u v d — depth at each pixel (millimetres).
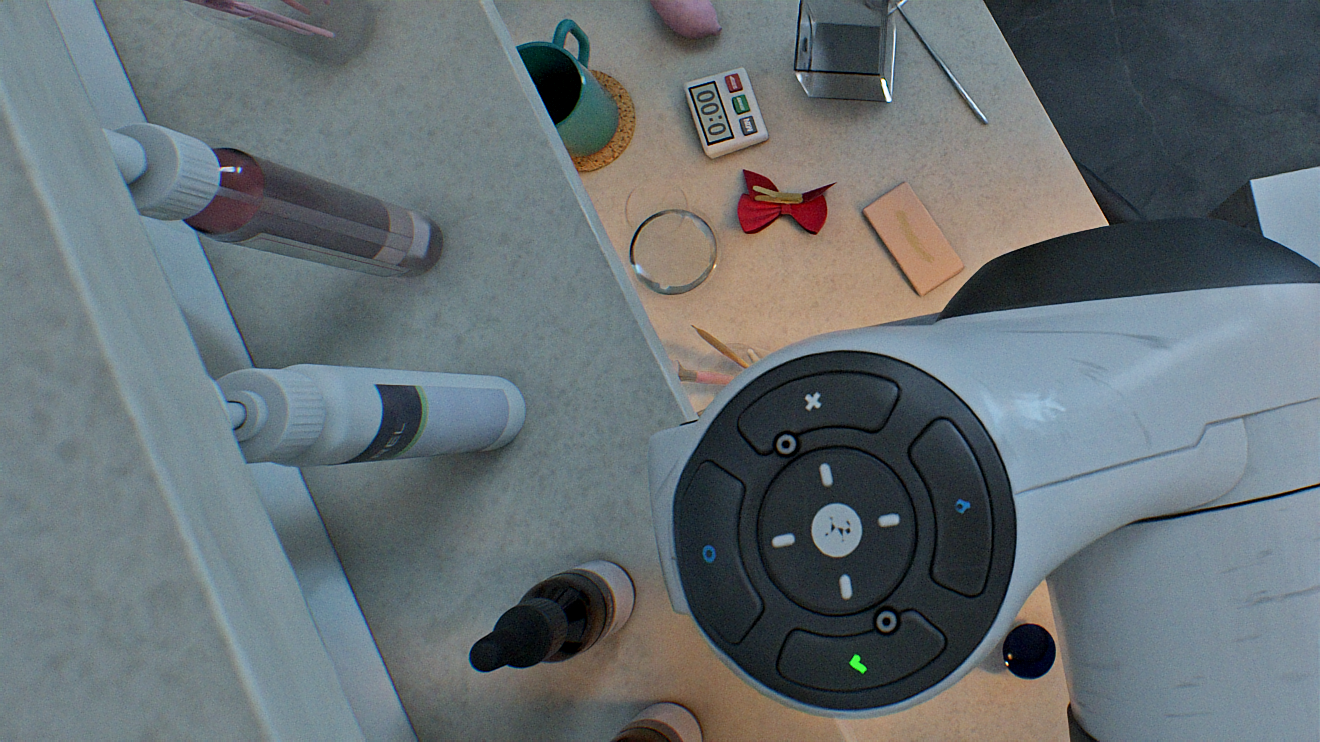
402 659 439
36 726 153
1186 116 1726
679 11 901
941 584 182
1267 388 221
